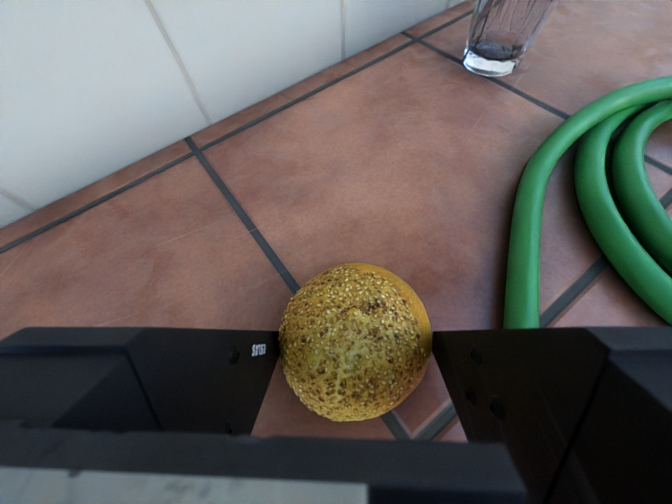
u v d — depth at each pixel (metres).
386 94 0.239
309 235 0.176
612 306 0.143
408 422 0.125
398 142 0.210
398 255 0.165
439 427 0.124
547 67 0.242
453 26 0.285
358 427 0.126
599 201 0.158
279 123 0.230
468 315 0.146
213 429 0.071
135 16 0.165
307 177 0.200
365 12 0.251
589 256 0.157
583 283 0.150
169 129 0.221
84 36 0.158
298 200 0.190
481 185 0.186
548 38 0.263
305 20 0.225
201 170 0.210
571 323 0.141
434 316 0.147
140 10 0.164
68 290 0.169
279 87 0.252
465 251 0.164
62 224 0.194
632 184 0.163
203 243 0.178
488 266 0.158
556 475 0.050
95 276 0.172
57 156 0.190
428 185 0.189
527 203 0.160
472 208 0.178
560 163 0.190
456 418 0.125
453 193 0.184
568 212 0.172
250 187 0.199
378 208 0.182
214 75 0.213
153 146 0.223
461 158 0.199
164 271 0.171
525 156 0.195
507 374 0.066
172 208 0.194
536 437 0.055
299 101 0.242
